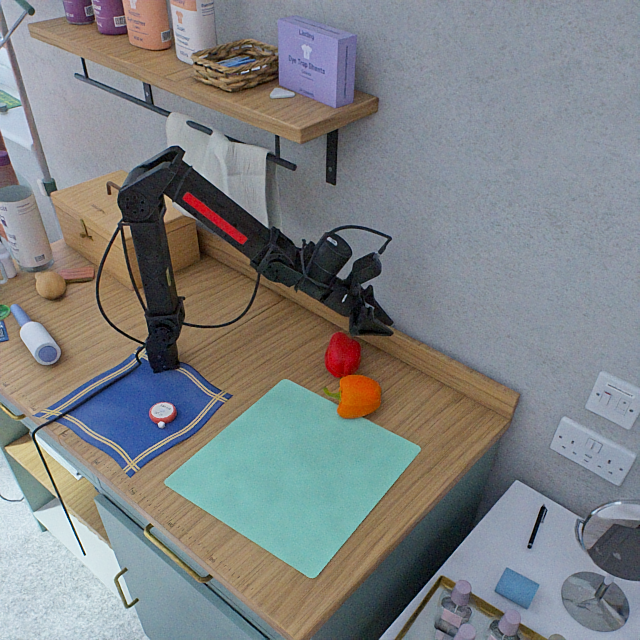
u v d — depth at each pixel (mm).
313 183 1301
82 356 1331
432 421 1237
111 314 1435
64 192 1546
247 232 1082
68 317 1422
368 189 1216
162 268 1136
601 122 886
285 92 1075
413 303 1298
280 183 1363
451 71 986
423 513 1093
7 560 2010
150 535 1151
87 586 1957
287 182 1348
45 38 1294
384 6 1001
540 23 869
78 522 1990
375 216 1241
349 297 1173
